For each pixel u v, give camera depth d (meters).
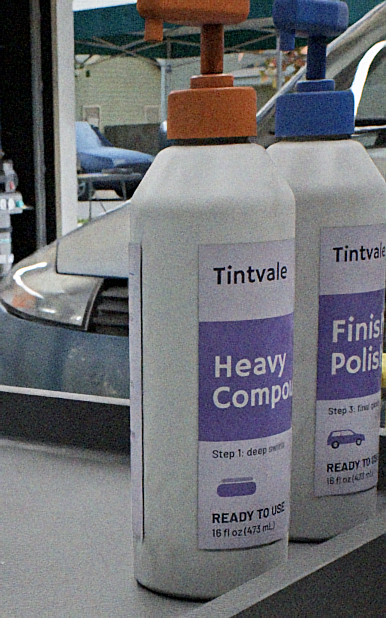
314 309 0.537
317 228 0.528
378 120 3.072
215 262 0.461
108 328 2.526
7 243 8.736
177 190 0.462
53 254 2.820
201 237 0.460
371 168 0.536
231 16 0.460
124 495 0.654
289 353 0.485
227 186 0.457
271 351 0.475
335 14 0.523
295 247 0.483
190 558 0.492
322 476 0.554
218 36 0.467
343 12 0.530
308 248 0.531
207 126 0.464
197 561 0.491
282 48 0.506
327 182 0.525
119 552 0.562
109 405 0.724
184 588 0.496
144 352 0.485
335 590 0.441
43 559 0.556
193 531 0.488
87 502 0.644
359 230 0.530
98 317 2.553
